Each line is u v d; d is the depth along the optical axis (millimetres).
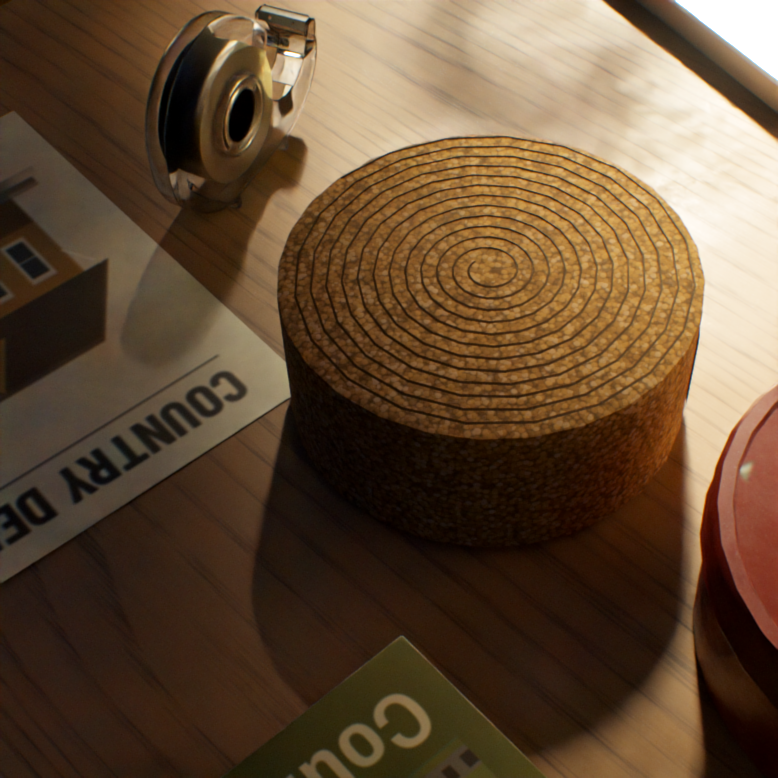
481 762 375
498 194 482
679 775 407
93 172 596
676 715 419
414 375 431
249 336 529
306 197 578
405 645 399
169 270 554
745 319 520
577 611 444
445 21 650
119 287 550
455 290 454
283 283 459
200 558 466
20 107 628
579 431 419
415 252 466
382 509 461
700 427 489
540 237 468
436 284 456
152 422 504
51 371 523
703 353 511
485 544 459
